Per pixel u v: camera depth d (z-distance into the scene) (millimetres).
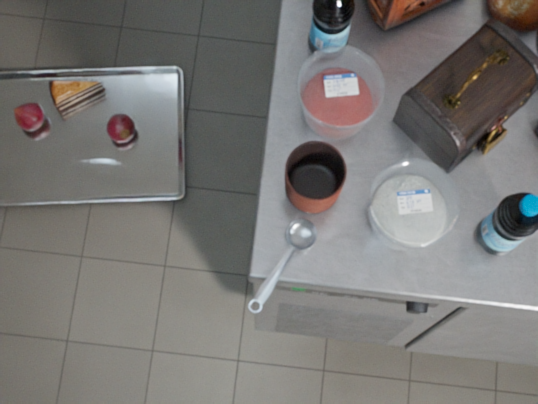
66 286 2034
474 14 1283
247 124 2147
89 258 2053
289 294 1407
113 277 2042
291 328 1741
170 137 2133
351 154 1222
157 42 2200
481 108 1133
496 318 1359
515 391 1990
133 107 2151
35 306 2021
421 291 1174
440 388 1989
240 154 2127
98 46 2194
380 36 1270
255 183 2108
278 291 1392
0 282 2034
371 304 1410
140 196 2088
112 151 2121
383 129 1233
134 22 2213
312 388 1984
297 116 1236
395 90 1249
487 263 1185
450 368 2001
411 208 1118
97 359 1992
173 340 2006
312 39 1223
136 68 2163
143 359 1994
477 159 1224
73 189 2094
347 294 1333
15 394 1968
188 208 2089
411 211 1117
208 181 2107
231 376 1987
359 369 1997
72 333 2006
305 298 1426
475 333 1527
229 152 2127
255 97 2166
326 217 1198
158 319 2018
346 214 1200
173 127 2140
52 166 2108
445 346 1729
